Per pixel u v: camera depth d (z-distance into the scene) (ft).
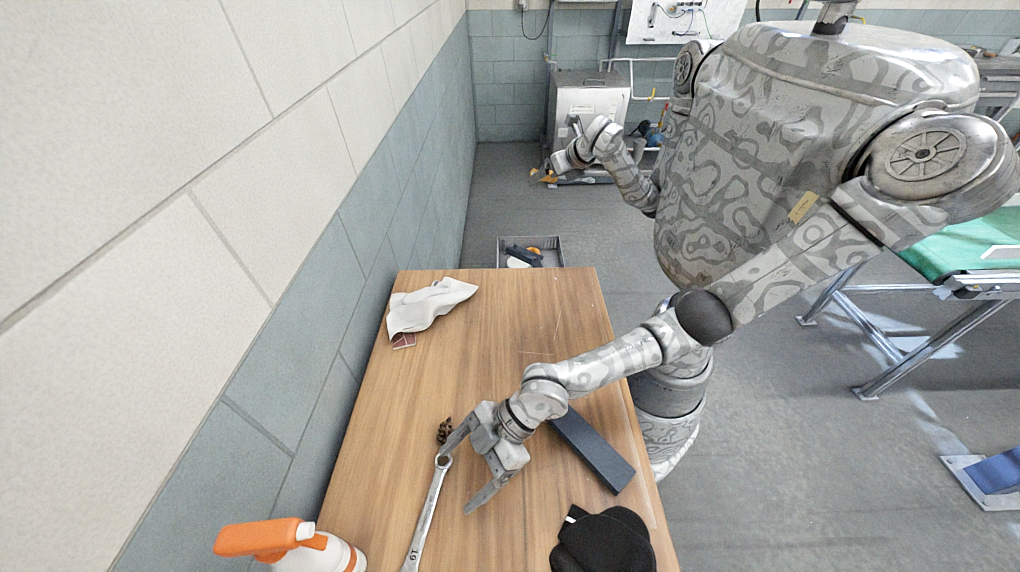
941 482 4.585
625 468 1.972
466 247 8.285
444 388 2.433
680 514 4.353
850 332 6.406
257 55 1.582
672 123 2.627
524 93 11.651
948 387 5.586
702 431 5.105
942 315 6.690
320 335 2.070
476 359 2.604
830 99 1.508
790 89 1.636
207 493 1.279
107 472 0.961
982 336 6.320
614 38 10.233
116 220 0.998
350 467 2.061
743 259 1.956
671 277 2.511
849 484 4.581
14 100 0.789
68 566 0.869
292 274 1.814
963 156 1.133
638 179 2.670
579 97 9.182
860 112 1.418
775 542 4.137
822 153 1.545
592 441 2.082
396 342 2.688
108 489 0.962
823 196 1.590
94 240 0.943
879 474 4.665
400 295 2.940
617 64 11.121
